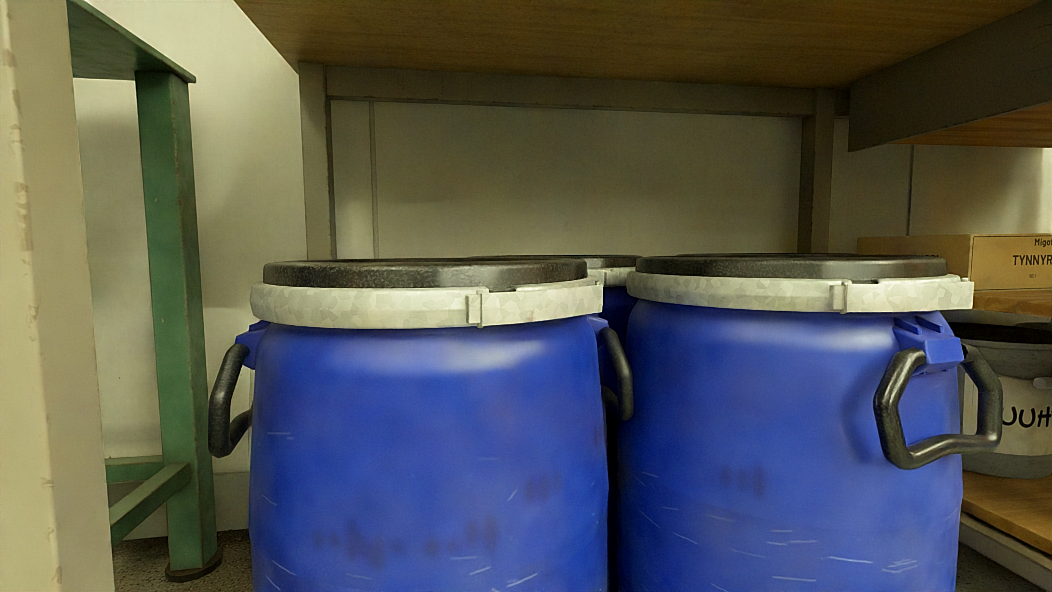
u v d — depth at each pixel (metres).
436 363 0.311
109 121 0.839
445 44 0.734
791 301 0.375
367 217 0.917
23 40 0.236
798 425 0.377
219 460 0.911
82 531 0.266
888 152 1.075
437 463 0.309
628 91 0.891
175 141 0.737
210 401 0.358
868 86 0.878
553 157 0.962
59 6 0.258
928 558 0.384
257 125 0.875
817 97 0.941
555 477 0.346
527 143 0.952
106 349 0.867
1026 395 0.757
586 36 0.710
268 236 0.893
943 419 0.389
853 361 0.370
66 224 0.259
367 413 0.308
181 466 0.759
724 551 0.405
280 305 0.324
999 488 0.754
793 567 0.382
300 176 0.893
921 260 0.384
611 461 0.657
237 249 0.886
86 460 0.270
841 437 0.371
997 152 1.118
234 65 0.862
